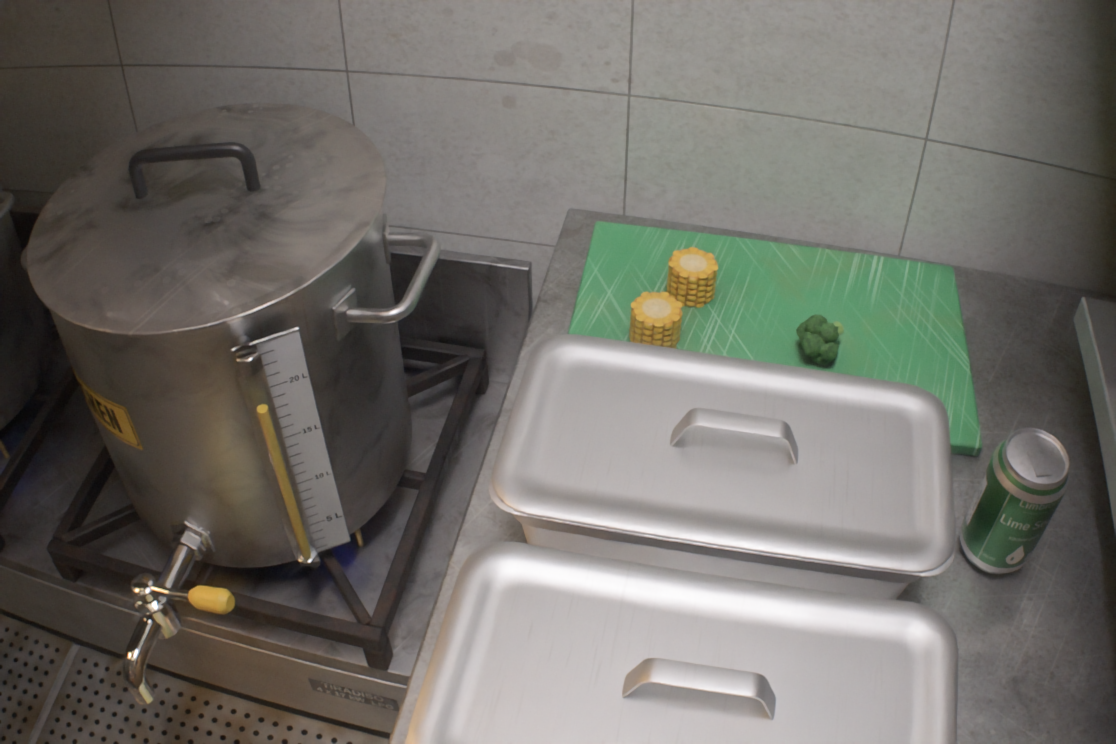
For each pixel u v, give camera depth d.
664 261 1.000
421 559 1.058
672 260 0.945
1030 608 0.721
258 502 0.906
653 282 0.977
